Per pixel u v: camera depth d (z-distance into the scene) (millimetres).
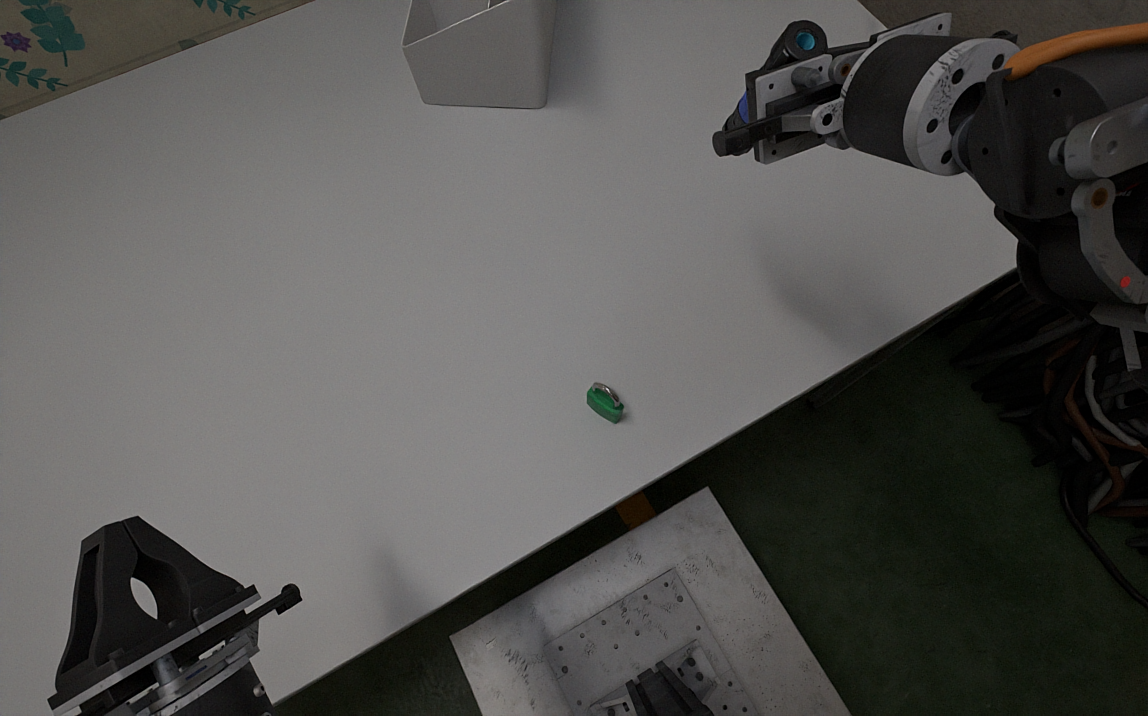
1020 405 1354
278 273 667
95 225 694
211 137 741
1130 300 207
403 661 1227
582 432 594
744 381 611
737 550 849
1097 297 257
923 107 243
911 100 248
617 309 644
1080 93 190
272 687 514
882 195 694
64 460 591
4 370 628
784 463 1367
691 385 610
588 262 666
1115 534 1299
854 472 1357
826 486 1347
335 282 661
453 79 711
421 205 698
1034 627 1233
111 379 622
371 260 671
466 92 730
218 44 800
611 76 768
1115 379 1086
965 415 1403
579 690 778
